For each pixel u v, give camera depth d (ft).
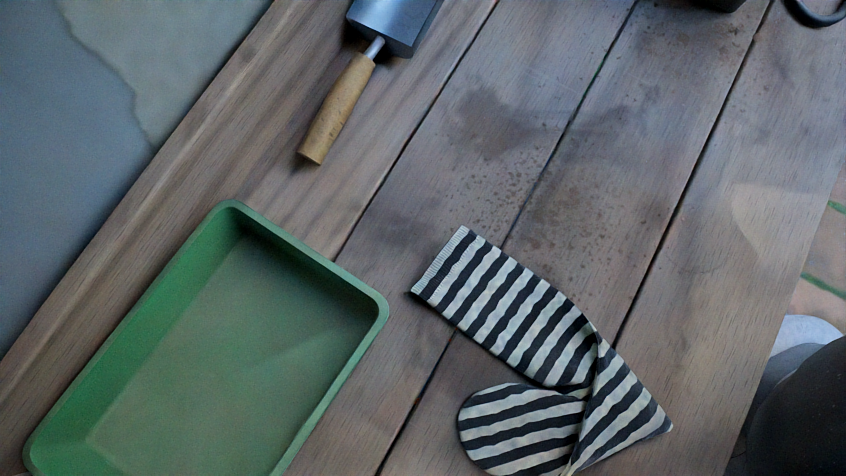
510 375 1.195
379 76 1.389
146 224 1.011
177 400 1.153
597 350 1.140
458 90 1.381
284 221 1.280
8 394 0.891
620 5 1.460
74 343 0.990
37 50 0.742
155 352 1.178
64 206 0.936
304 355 1.184
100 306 1.007
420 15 1.394
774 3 1.474
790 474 0.262
